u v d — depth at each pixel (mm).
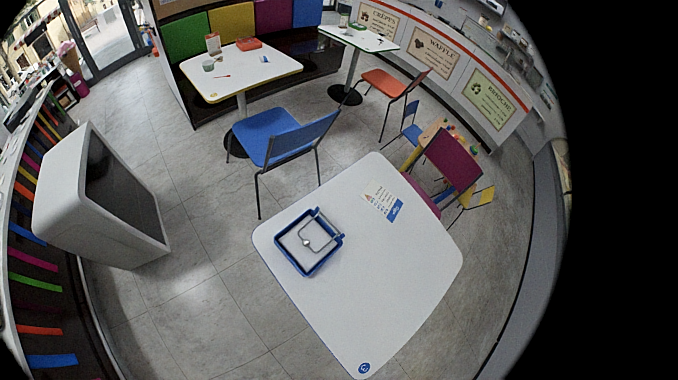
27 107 928
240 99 1327
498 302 856
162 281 1198
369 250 564
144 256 1108
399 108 1982
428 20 1465
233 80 982
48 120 1215
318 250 545
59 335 512
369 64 2475
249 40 1142
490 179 1505
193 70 1069
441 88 1944
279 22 1733
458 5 1633
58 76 1783
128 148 1775
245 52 1152
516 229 1161
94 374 539
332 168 1590
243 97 1321
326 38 1978
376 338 432
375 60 2567
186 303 1134
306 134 830
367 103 1995
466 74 1472
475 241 1201
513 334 470
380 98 2055
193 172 1604
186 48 1490
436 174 1548
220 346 1003
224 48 1205
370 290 506
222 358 963
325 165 1604
